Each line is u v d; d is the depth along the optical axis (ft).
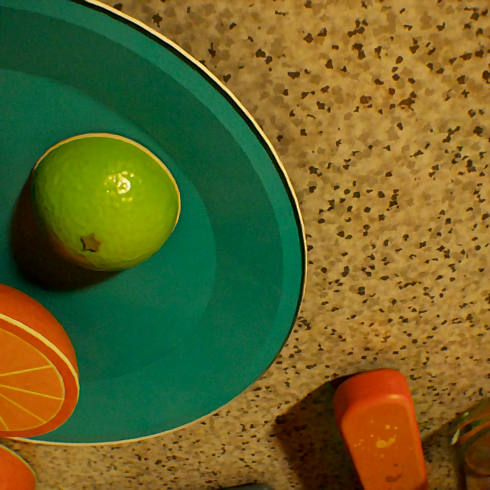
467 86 0.572
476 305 0.767
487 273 0.732
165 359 0.782
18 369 0.621
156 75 0.503
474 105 0.585
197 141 0.561
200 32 0.531
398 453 0.846
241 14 0.522
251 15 0.523
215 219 0.639
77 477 1.012
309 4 0.518
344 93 0.574
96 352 0.773
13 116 0.557
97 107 0.556
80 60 0.506
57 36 0.481
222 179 0.590
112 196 0.546
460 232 0.688
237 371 0.749
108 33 0.472
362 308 0.761
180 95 0.516
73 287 0.699
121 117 0.564
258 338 0.713
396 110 0.587
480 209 0.668
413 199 0.656
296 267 0.639
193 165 0.592
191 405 0.791
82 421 0.825
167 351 0.775
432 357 0.830
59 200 0.546
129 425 0.820
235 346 0.734
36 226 0.641
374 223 0.675
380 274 0.725
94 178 0.542
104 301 0.715
